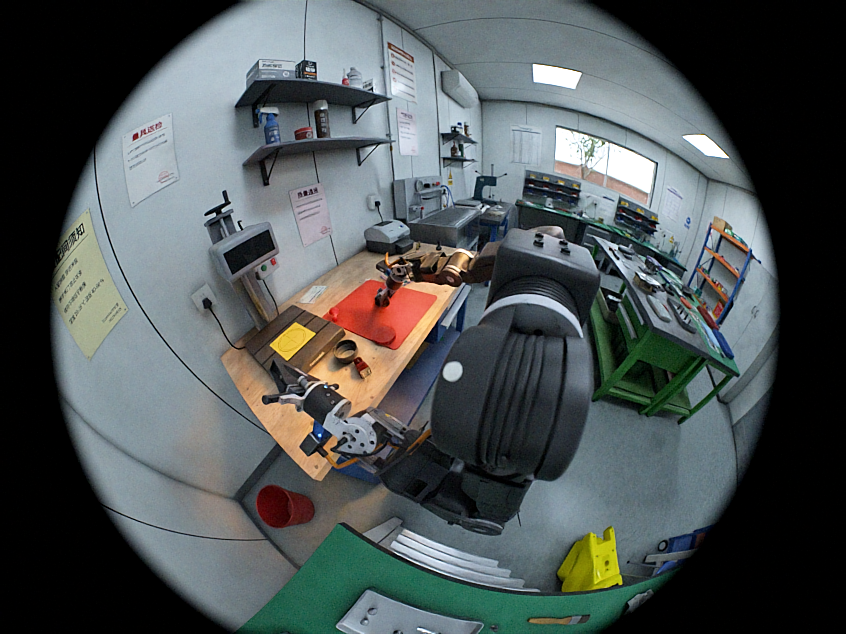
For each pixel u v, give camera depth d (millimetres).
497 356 107
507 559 487
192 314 483
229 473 637
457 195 2495
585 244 2546
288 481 871
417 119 1221
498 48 638
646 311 673
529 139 2375
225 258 333
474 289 2323
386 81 744
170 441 348
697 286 1204
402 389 1205
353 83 533
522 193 3153
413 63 802
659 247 1937
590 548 292
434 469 203
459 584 153
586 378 74
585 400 69
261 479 839
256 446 838
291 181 695
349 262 1167
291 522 537
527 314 142
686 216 1121
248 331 744
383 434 251
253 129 407
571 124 1743
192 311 481
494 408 95
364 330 701
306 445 244
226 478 611
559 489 738
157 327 341
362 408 487
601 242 1515
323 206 910
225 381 660
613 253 1297
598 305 1682
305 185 768
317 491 852
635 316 821
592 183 2279
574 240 3056
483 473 127
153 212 221
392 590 147
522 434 83
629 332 833
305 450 243
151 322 314
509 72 1073
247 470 761
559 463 68
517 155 2704
